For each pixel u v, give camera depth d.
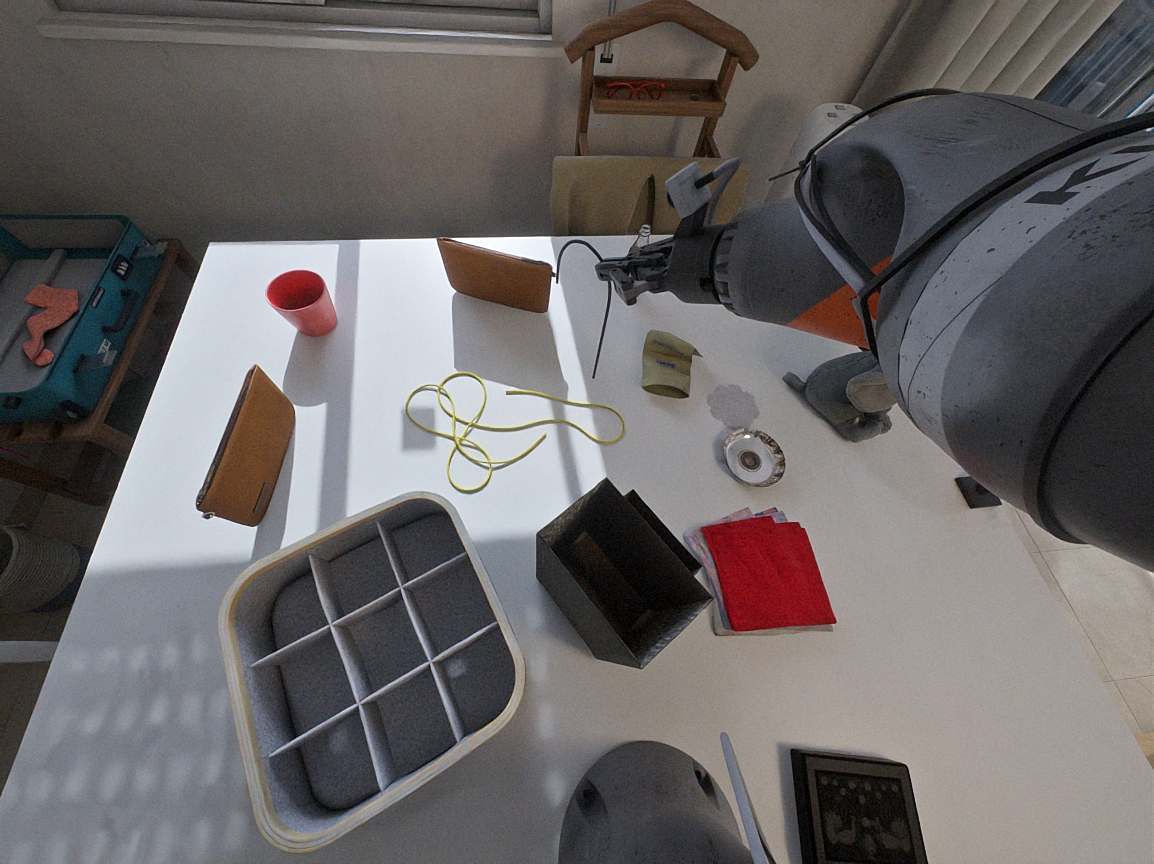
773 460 0.836
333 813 0.542
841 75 1.210
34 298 1.122
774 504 0.795
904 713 0.655
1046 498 0.142
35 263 1.195
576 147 1.158
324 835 0.463
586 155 1.069
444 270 0.999
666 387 0.895
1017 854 0.588
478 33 1.062
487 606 0.676
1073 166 0.150
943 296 0.166
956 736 0.647
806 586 0.719
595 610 0.405
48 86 1.060
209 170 1.271
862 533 0.782
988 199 0.167
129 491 0.720
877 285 0.199
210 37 0.982
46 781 0.549
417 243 1.032
